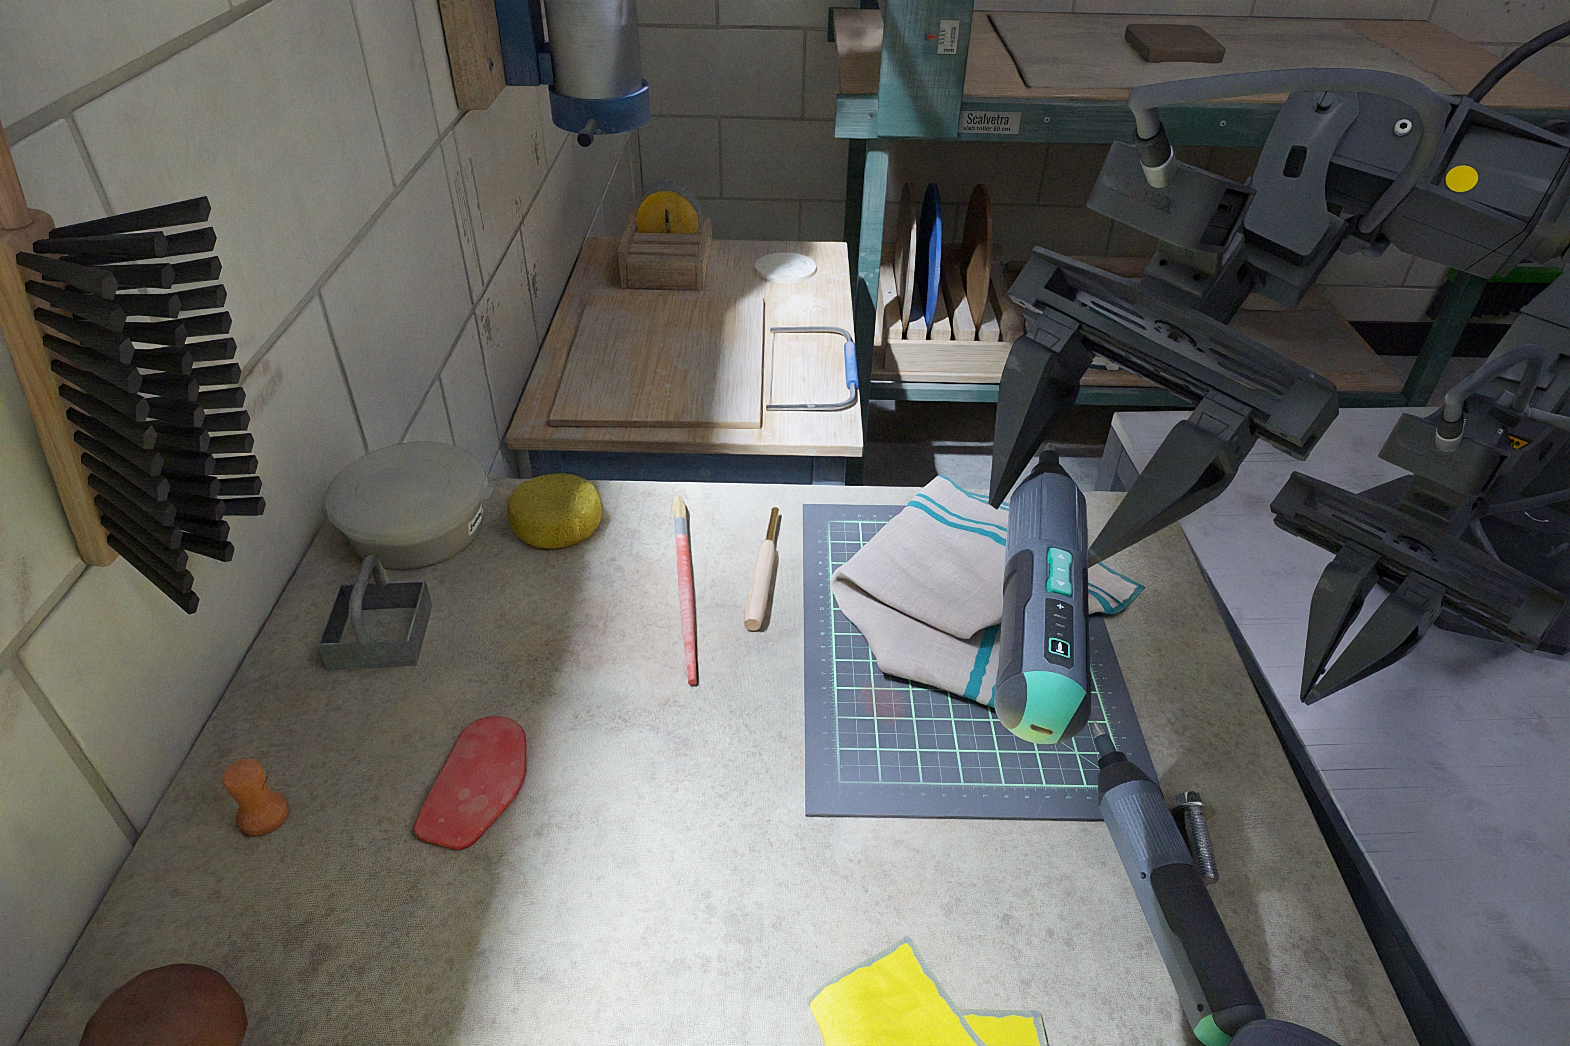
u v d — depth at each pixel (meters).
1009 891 0.565
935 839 0.590
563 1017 0.507
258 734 0.641
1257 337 2.222
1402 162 0.411
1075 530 0.446
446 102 1.088
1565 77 2.315
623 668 0.691
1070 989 0.522
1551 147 0.400
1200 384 0.430
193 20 0.628
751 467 1.361
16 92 0.486
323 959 0.528
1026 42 1.959
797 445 1.307
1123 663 0.702
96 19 0.541
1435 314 2.641
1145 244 2.585
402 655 0.682
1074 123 1.705
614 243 1.781
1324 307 2.360
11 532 0.489
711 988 0.519
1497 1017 0.550
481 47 1.094
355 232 0.868
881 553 0.758
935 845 0.587
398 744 0.637
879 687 0.677
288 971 0.523
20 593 0.496
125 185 0.567
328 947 0.533
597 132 1.194
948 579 0.738
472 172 1.180
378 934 0.539
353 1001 0.511
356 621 0.658
